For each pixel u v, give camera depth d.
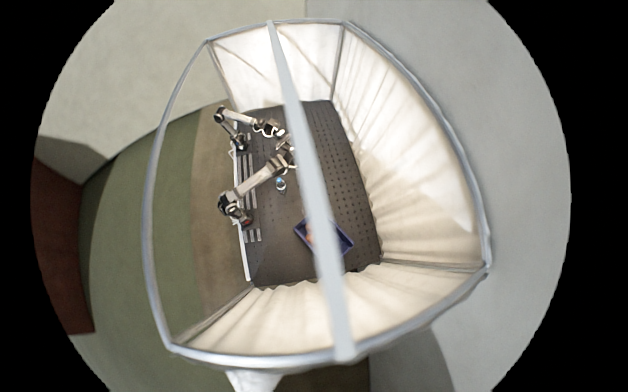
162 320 0.229
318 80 1.203
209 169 2.095
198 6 0.729
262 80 1.102
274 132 0.937
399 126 0.640
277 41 0.465
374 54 0.595
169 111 0.403
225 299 1.625
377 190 1.023
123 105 1.472
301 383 1.250
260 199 1.159
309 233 1.088
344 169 1.216
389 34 0.431
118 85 1.063
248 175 1.212
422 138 0.510
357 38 0.655
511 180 0.174
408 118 0.562
